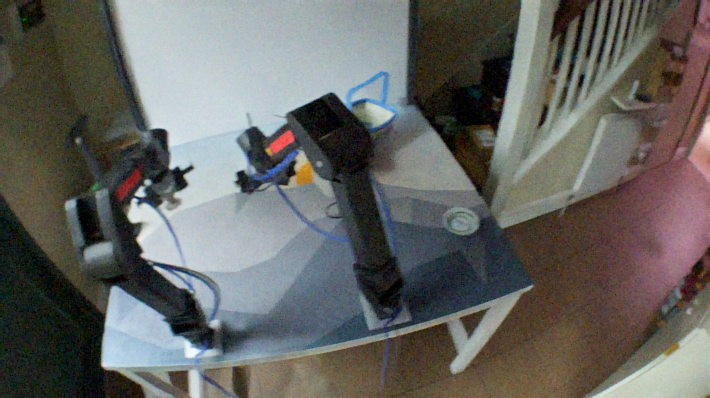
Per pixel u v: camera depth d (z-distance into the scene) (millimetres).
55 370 810
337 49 1122
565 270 1582
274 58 1088
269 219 916
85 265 346
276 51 1072
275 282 774
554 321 1382
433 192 970
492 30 1927
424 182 1000
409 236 860
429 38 1878
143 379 688
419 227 880
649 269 1495
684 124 1932
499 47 2011
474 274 769
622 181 2038
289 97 1211
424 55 1955
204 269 799
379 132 1036
